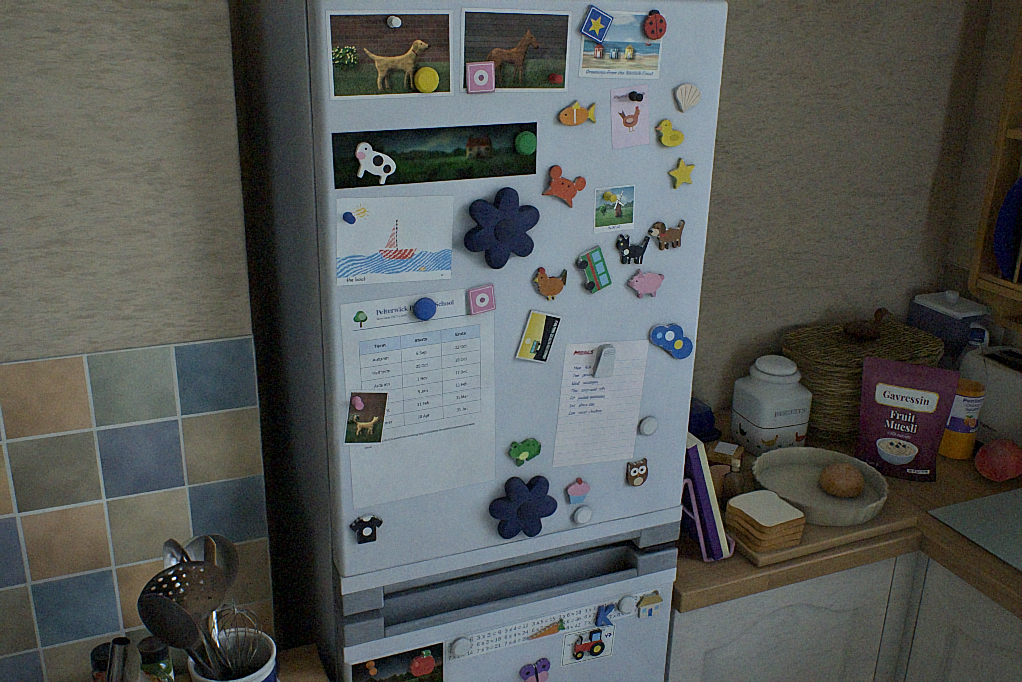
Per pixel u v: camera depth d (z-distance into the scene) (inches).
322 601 58.65
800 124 83.80
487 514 54.86
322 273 47.50
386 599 55.87
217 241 48.15
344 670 54.69
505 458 54.10
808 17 80.57
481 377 51.74
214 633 47.77
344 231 46.08
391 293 48.11
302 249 51.55
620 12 48.08
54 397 47.20
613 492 58.04
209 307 49.07
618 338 54.51
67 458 48.39
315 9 42.53
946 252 95.93
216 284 48.83
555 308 52.21
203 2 44.39
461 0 44.76
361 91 44.25
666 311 55.23
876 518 71.40
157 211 46.56
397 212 46.83
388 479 51.49
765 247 86.67
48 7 42.01
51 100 43.22
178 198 46.75
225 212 47.85
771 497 69.78
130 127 44.87
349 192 45.58
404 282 48.19
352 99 44.20
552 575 60.21
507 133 47.78
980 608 68.10
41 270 45.35
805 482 75.64
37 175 43.98
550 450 55.16
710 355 88.20
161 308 48.13
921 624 73.48
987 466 78.15
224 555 49.89
